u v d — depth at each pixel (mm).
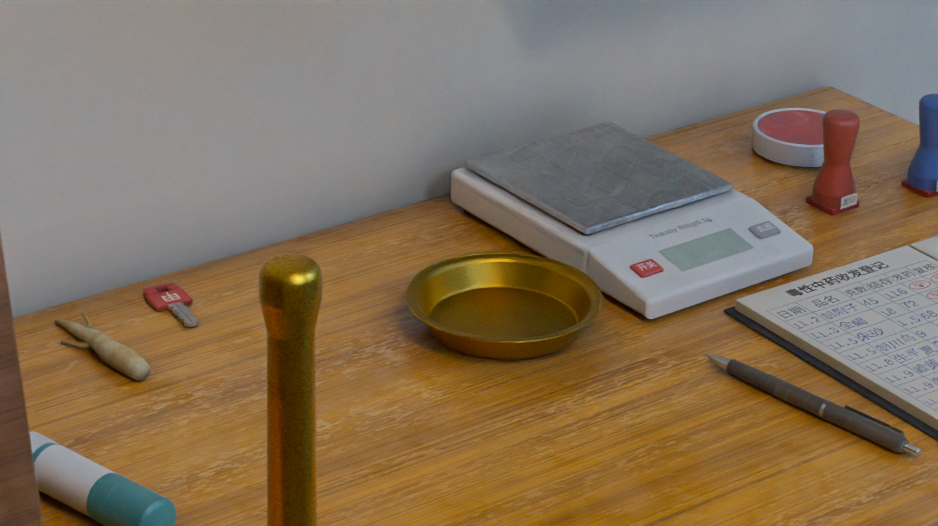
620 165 1445
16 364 729
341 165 1431
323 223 1439
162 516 1106
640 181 1424
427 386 1259
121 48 1303
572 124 1536
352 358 1285
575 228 1372
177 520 1134
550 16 1489
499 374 1273
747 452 1206
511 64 1484
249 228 1406
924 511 1159
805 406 1240
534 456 1197
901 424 1236
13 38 1259
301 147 1407
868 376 1263
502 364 1283
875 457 1204
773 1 1609
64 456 1137
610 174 1432
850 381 1272
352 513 1144
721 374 1279
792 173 1524
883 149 1564
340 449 1198
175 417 1222
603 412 1239
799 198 1490
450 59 1452
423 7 1423
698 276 1348
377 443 1204
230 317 1324
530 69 1496
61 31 1275
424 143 1465
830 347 1292
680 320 1335
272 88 1377
